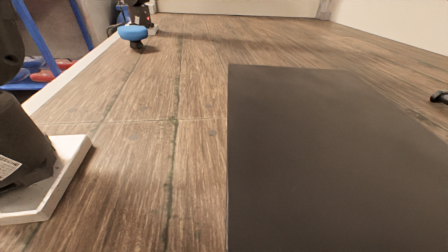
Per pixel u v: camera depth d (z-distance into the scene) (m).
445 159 0.202
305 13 1.032
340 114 0.263
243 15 0.981
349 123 0.247
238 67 0.386
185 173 0.174
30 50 1.857
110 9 2.183
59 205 0.144
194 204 0.150
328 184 0.170
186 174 0.173
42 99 0.265
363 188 0.168
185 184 0.164
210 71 0.367
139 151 0.192
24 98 1.684
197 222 0.139
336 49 0.542
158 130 0.220
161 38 0.542
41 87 1.459
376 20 0.743
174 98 0.279
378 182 0.174
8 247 0.121
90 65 0.361
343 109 0.275
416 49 0.588
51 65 1.357
